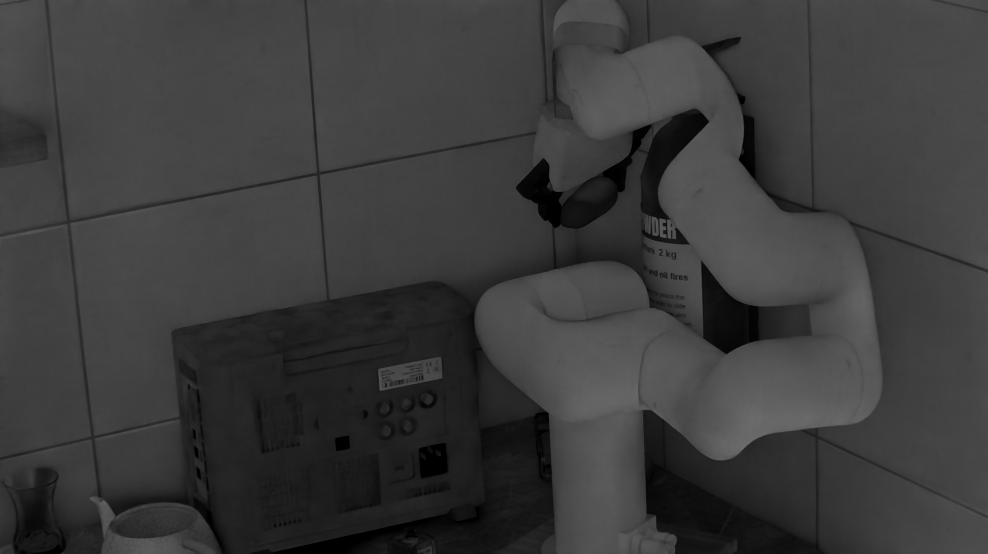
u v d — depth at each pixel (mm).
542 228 2887
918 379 2368
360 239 2769
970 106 2213
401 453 2602
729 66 2552
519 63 2817
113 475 2683
